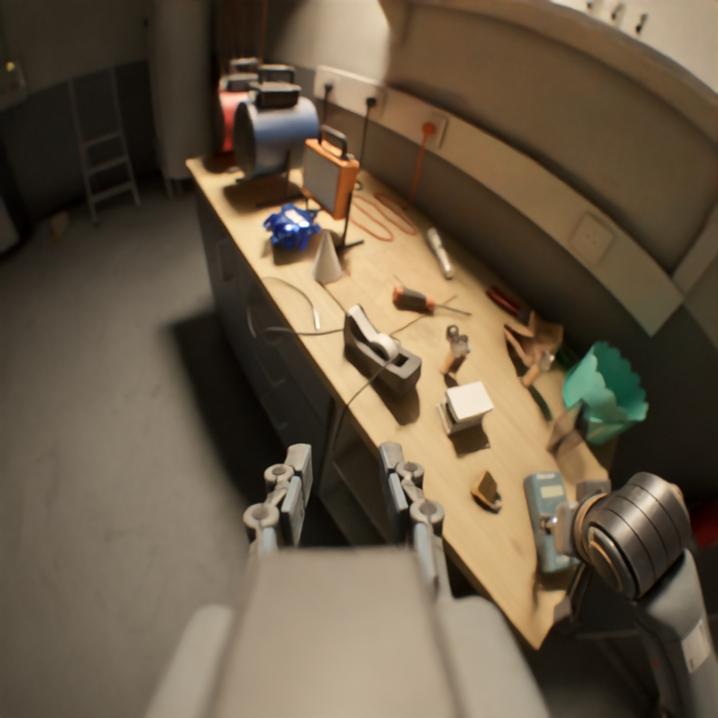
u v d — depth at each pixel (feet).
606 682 2.622
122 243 6.134
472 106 2.162
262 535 0.319
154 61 4.383
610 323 1.943
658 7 0.676
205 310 5.462
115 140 6.843
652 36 0.824
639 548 0.392
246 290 2.654
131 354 4.495
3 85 2.662
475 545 1.236
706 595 1.369
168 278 5.749
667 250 1.383
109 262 5.656
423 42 2.164
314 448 2.684
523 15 1.225
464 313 2.142
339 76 3.009
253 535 0.325
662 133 1.103
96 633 2.065
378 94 2.691
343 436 2.535
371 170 3.470
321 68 3.163
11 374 3.388
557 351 2.173
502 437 1.627
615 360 1.830
